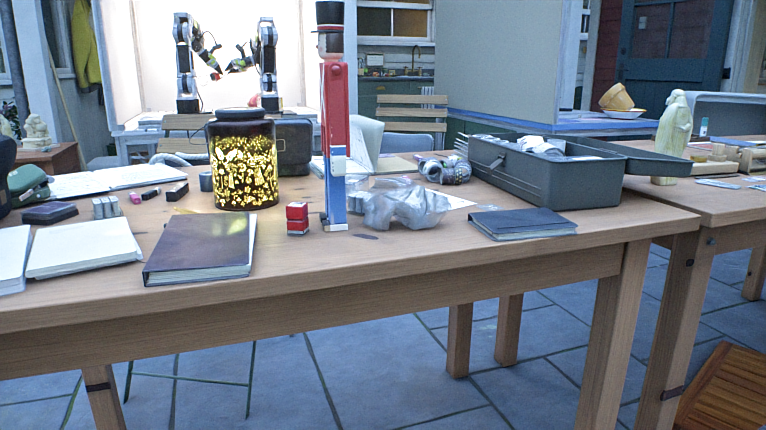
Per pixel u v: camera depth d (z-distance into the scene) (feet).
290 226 2.236
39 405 4.567
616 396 3.049
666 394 3.252
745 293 6.820
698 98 8.667
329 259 1.977
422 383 5.031
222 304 1.983
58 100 10.139
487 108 8.341
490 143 3.205
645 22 12.175
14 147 2.442
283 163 3.361
